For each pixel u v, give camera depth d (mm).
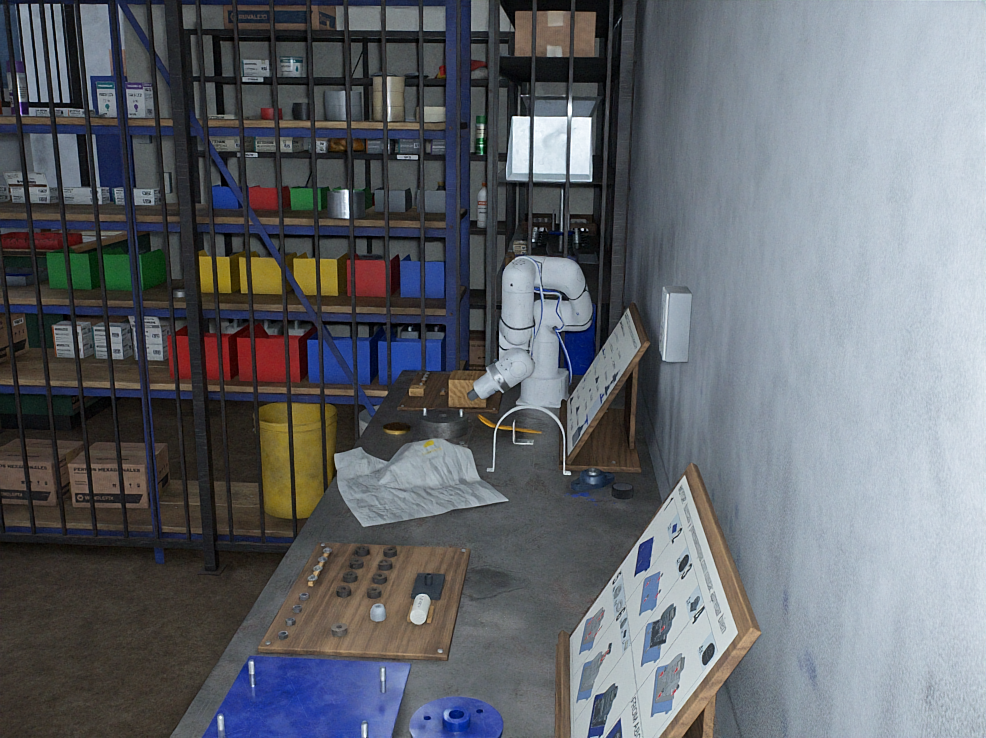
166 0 2859
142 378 3184
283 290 3076
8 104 4770
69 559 3420
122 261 3315
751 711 1061
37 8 7827
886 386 659
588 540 1798
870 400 691
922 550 586
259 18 4934
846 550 737
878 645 660
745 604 950
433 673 1365
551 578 1649
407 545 1768
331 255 5645
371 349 3253
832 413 785
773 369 1003
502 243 5561
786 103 979
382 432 2391
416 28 5290
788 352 940
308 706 1241
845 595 736
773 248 1019
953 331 550
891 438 646
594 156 5058
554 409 2596
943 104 574
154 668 2760
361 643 1422
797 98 934
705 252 1493
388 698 1261
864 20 731
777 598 956
